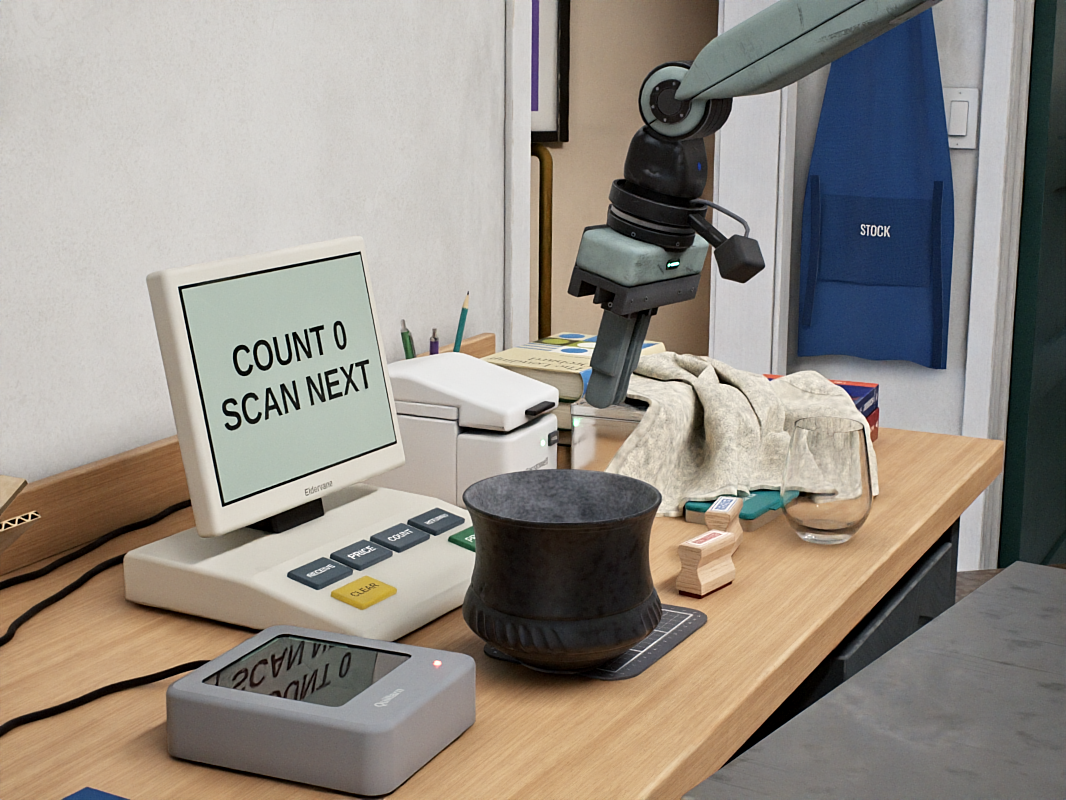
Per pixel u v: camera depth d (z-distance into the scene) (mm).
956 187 3415
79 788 1143
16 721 1237
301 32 1963
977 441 2094
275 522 1536
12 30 1562
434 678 1200
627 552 1302
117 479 1699
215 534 1434
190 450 1429
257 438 1484
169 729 1183
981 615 1382
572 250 3810
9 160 1575
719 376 1925
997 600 1418
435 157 2260
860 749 1128
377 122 2126
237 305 1480
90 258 1686
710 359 1923
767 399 1879
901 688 1231
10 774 1163
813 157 3485
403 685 1187
